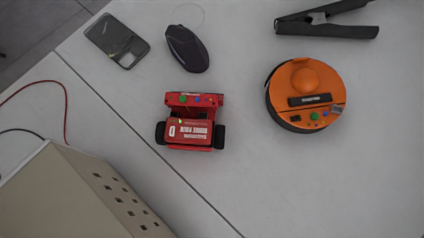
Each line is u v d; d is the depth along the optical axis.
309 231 0.406
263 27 0.531
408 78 0.473
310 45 0.510
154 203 0.438
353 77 0.482
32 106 0.515
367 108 0.461
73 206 0.278
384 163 0.430
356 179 0.425
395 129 0.446
